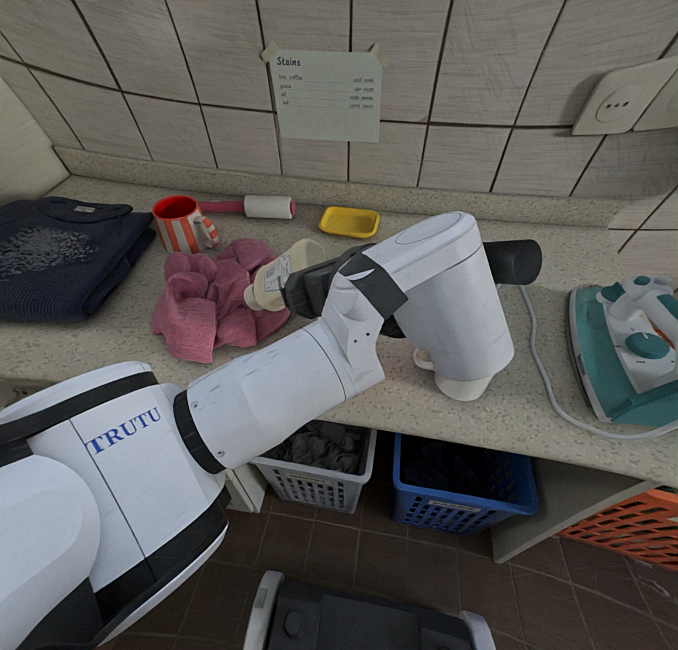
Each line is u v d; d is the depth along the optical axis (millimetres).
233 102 811
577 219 859
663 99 707
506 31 665
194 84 802
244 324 651
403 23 673
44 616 193
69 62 833
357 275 259
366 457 1050
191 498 240
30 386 747
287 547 1259
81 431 220
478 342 287
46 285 685
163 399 261
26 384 722
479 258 270
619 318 602
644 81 691
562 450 555
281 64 743
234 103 812
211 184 945
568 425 575
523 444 560
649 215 858
